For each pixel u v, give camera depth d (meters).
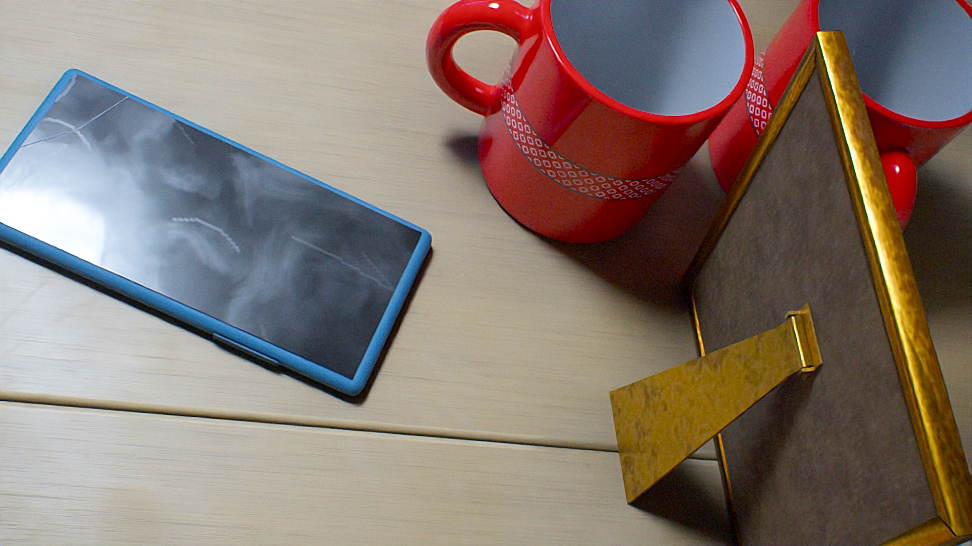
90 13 0.441
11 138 0.410
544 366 0.430
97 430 0.375
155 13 0.449
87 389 0.380
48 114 0.408
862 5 0.462
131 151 0.410
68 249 0.388
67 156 0.403
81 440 0.372
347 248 0.417
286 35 0.461
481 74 0.480
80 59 0.431
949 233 0.513
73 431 0.373
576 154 0.399
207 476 0.378
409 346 0.418
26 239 0.387
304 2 0.471
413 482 0.397
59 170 0.400
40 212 0.391
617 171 0.402
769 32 0.536
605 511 0.411
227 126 0.436
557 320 0.439
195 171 0.414
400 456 0.399
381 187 0.443
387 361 0.413
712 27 0.420
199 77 0.442
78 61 0.431
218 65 0.447
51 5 0.438
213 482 0.378
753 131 0.456
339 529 0.383
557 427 0.420
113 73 0.433
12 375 0.375
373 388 0.407
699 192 0.485
